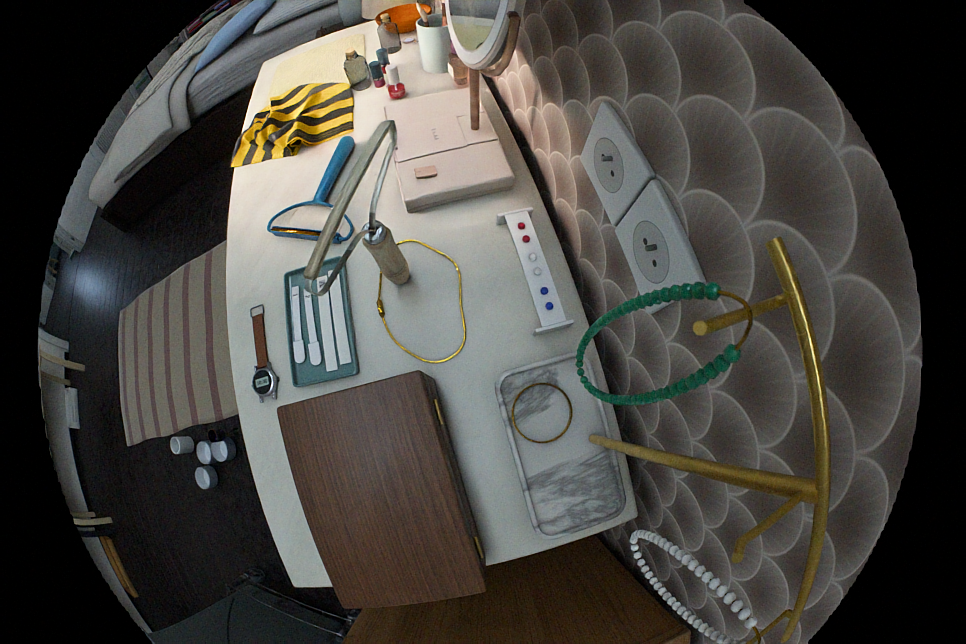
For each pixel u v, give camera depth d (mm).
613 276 337
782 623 103
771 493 101
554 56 261
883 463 57
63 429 886
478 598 476
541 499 360
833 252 88
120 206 1052
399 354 392
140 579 921
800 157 85
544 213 420
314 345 386
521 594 460
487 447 377
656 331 282
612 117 218
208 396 1126
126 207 1105
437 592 270
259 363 385
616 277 331
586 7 165
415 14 483
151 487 1052
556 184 403
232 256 414
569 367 382
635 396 187
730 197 148
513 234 390
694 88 130
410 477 288
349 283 405
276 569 1025
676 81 140
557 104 309
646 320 295
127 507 1016
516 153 436
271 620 735
